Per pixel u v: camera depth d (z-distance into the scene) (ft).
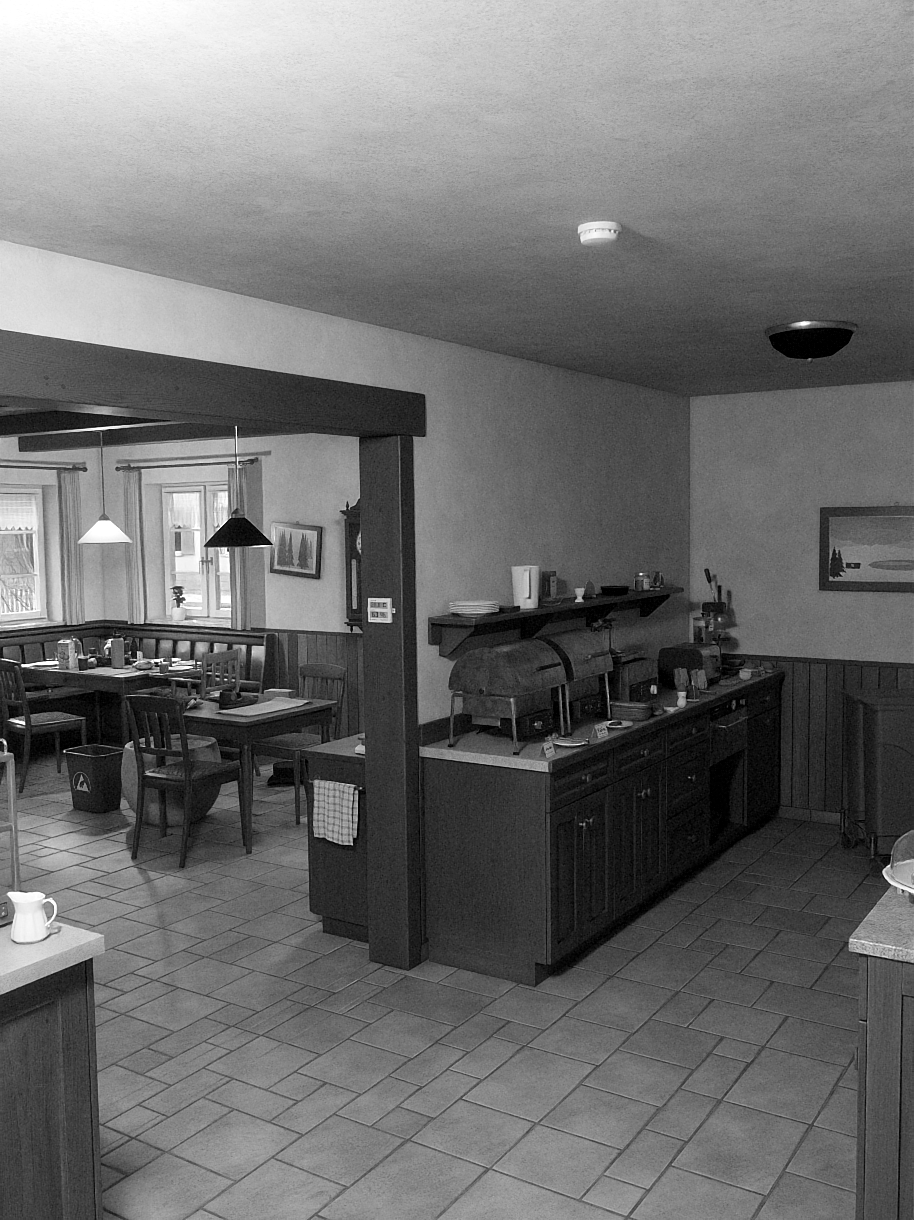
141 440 27.680
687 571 22.908
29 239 9.569
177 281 11.243
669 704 18.145
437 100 6.528
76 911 17.442
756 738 20.843
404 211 8.857
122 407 10.671
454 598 15.667
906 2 5.358
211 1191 10.079
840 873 18.807
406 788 14.771
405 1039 12.990
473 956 14.873
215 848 20.731
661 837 17.159
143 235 9.486
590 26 5.574
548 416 17.780
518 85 6.319
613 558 19.948
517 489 17.035
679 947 15.677
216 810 23.480
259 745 22.796
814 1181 10.112
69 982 8.171
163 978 14.824
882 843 18.530
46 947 8.032
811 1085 11.818
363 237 9.649
